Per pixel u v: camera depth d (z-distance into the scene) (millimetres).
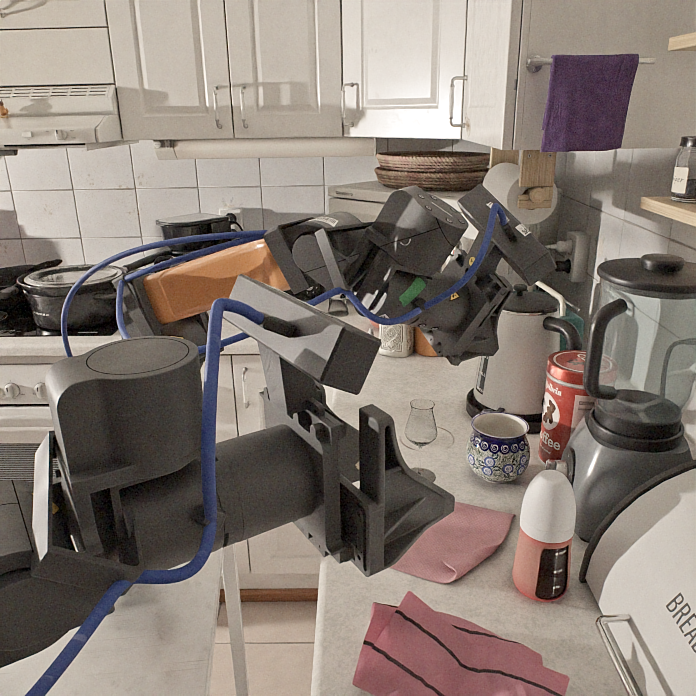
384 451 333
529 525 691
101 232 2080
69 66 1596
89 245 2096
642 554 645
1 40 1575
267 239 577
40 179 2020
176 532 312
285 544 1794
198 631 774
